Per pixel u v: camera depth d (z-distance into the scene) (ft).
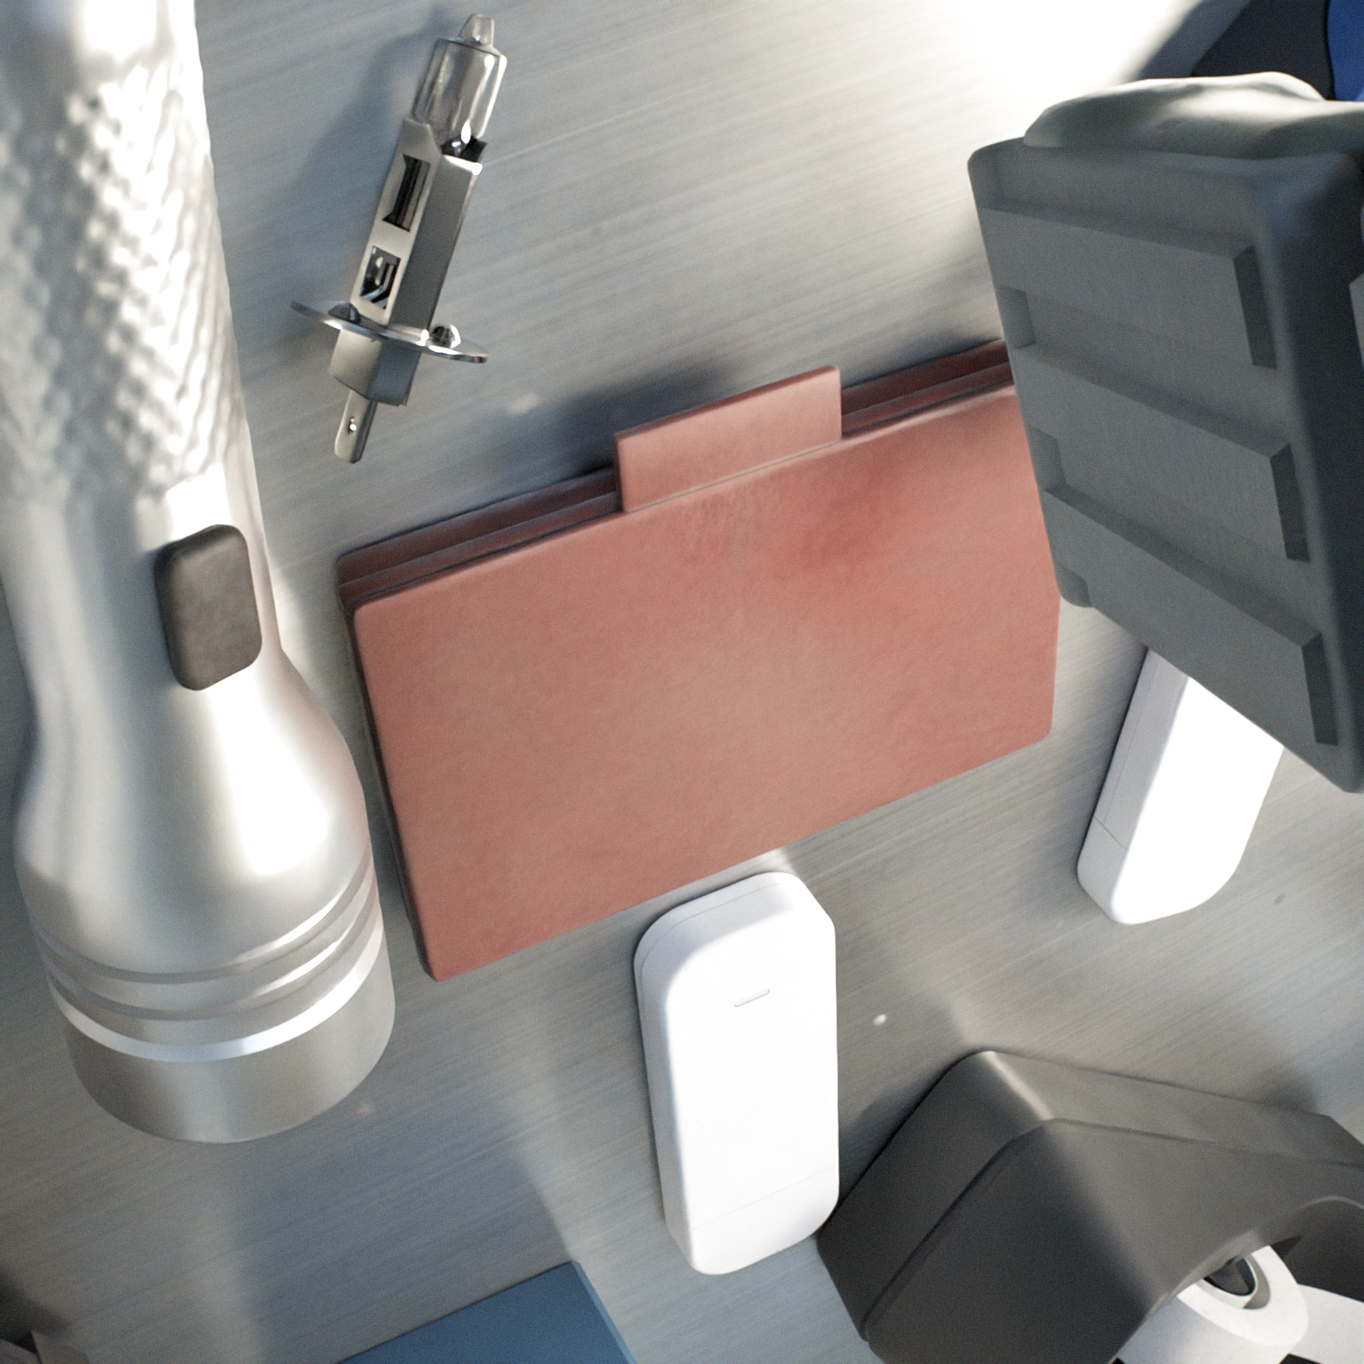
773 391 0.858
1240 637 0.211
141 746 0.730
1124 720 1.178
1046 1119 1.255
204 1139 0.820
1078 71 0.888
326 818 0.781
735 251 0.863
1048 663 1.040
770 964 1.094
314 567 0.858
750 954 1.081
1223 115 0.208
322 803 0.780
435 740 0.881
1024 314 0.261
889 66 0.842
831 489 0.902
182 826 0.742
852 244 0.889
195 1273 1.090
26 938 0.901
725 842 1.006
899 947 1.206
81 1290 1.056
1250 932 1.388
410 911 0.950
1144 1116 1.355
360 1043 0.841
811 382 0.863
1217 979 1.404
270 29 0.710
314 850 0.775
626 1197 1.230
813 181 0.859
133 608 0.696
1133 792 1.174
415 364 0.753
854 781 1.023
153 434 0.666
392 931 1.005
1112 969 1.331
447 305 0.814
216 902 0.753
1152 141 0.217
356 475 0.841
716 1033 1.108
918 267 0.913
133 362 0.649
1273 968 1.434
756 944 1.079
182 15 0.613
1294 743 0.210
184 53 0.621
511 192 0.797
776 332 0.898
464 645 0.858
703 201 0.840
